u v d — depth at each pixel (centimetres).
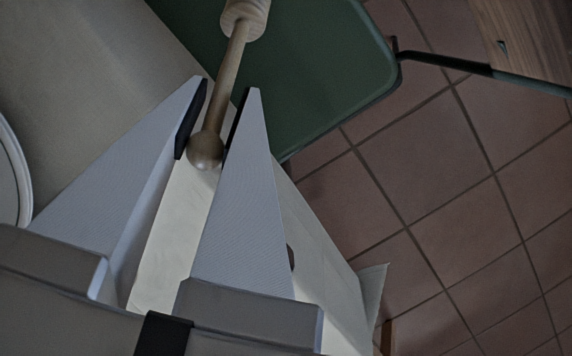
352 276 61.0
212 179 39.4
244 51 63.1
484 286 143.6
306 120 67.9
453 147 121.1
